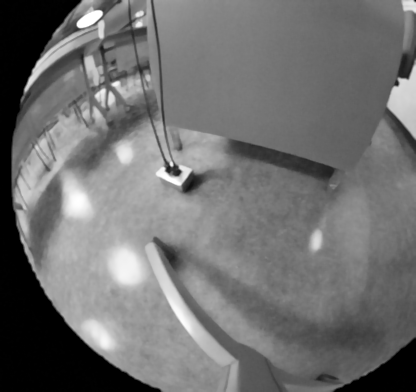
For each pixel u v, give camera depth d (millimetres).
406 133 927
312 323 210
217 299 267
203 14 213
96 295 165
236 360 77
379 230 375
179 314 136
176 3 185
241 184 511
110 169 527
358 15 117
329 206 457
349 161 370
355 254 333
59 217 284
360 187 512
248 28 228
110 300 180
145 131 734
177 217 415
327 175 552
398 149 766
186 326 120
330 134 344
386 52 143
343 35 170
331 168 579
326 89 273
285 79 294
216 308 249
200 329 119
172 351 130
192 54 305
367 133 294
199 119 459
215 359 76
